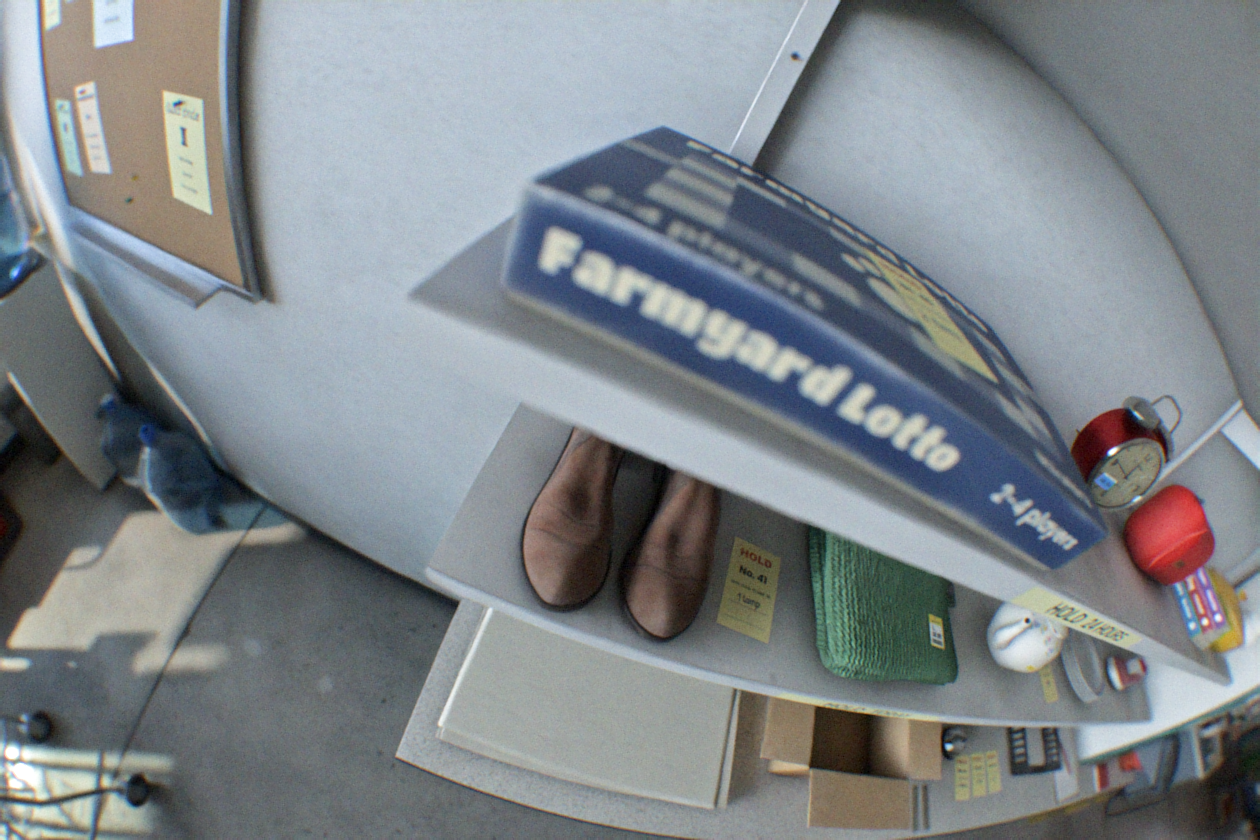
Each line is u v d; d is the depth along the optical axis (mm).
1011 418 197
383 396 696
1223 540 465
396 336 591
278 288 565
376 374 660
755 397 186
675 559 429
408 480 875
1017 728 854
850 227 324
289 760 879
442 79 331
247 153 395
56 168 369
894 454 187
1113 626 235
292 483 1094
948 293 347
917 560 214
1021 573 207
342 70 321
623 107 338
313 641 1153
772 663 438
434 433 735
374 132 376
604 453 429
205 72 286
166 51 247
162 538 1044
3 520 555
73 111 265
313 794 849
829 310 167
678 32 281
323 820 810
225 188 420
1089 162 239
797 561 544
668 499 457
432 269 499
